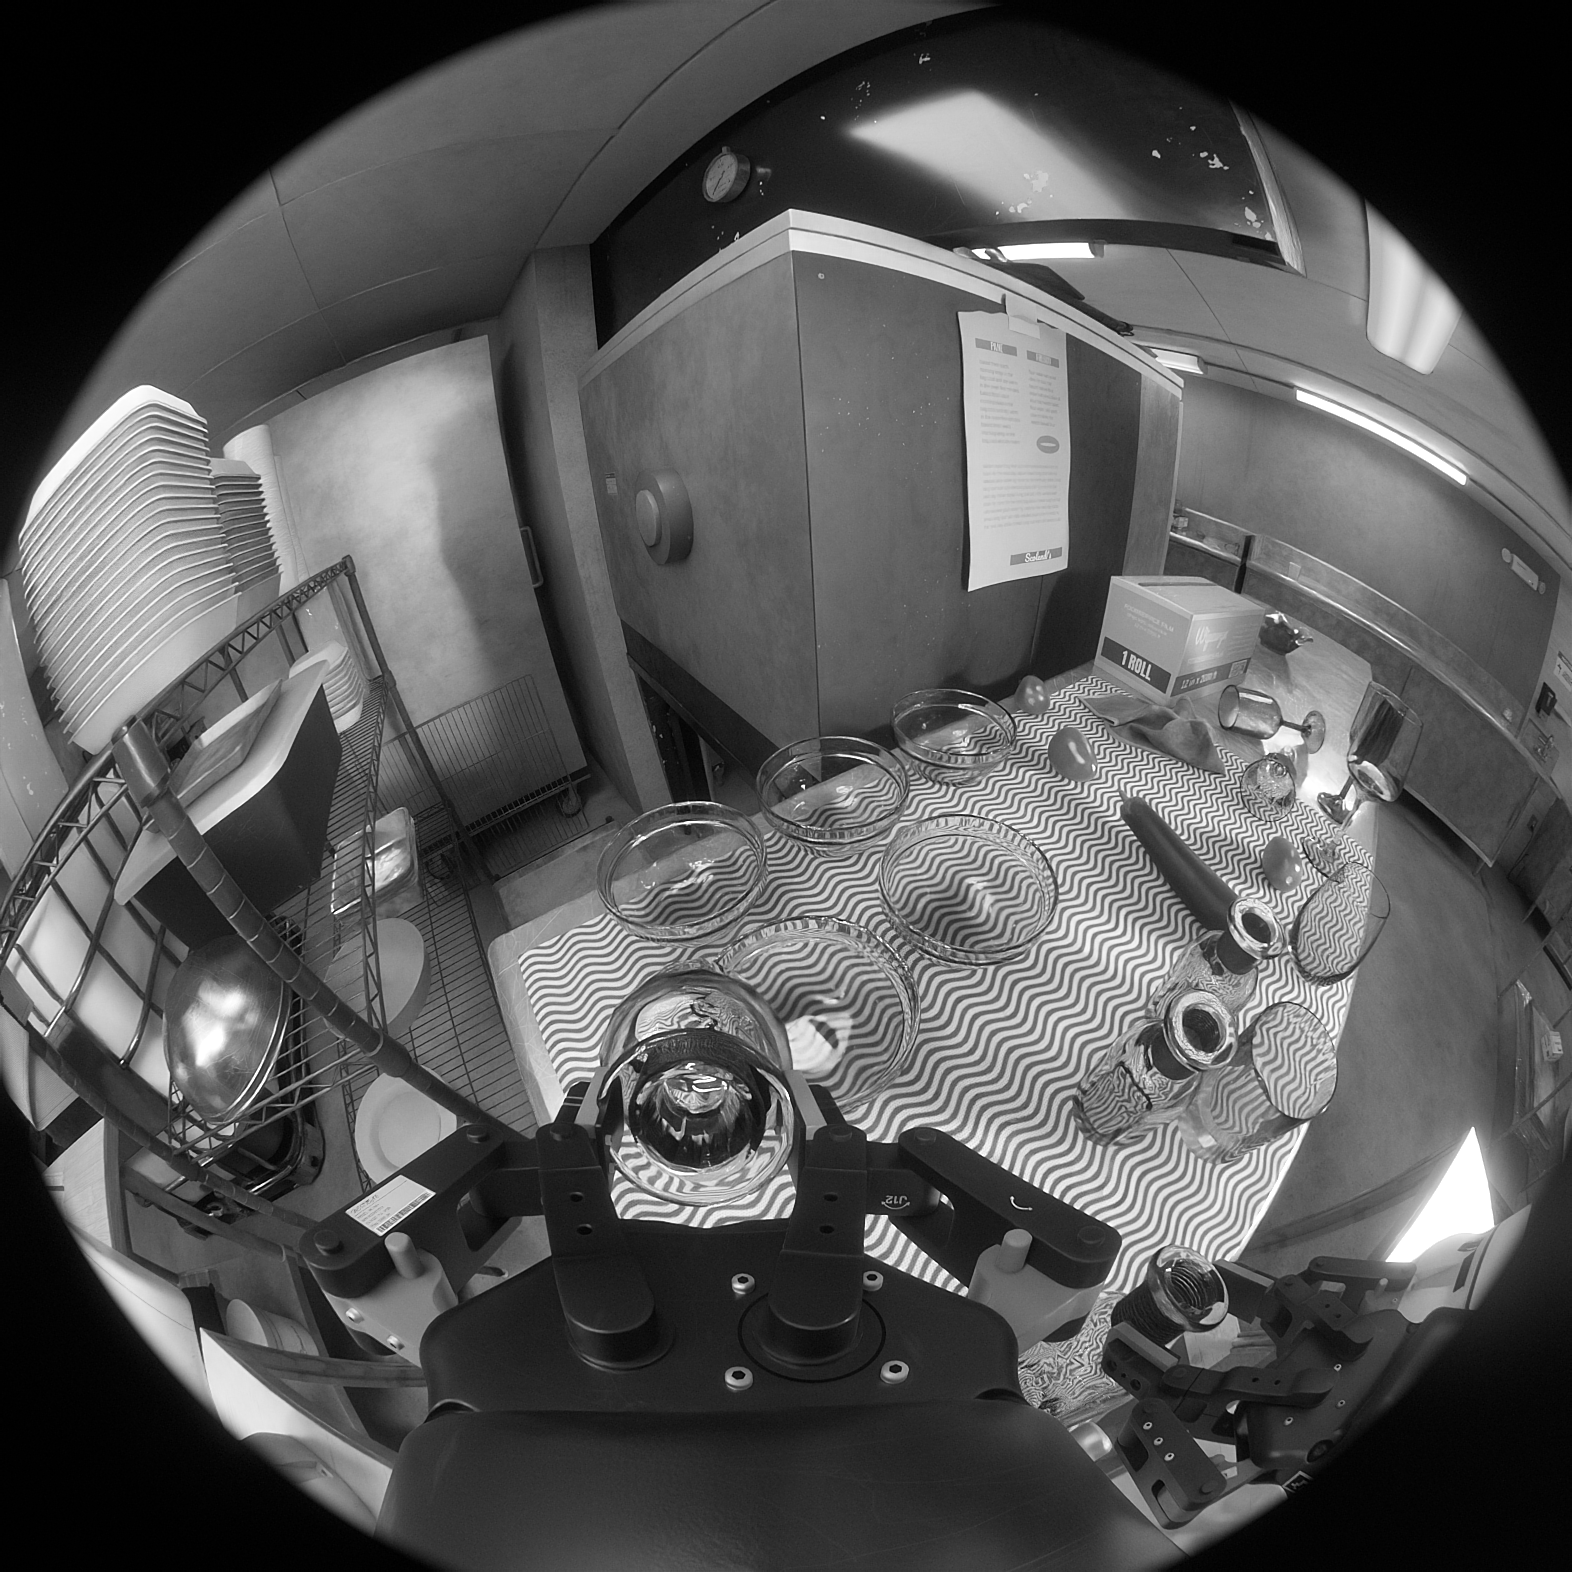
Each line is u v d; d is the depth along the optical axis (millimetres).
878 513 519
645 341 567
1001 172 184
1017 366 470
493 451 1073
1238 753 587
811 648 590
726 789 2040
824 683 617
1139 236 184
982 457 534
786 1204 264
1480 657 968
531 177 287
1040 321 440
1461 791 1147
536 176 289
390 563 1055
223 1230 294
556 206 427
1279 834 459
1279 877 378
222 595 279
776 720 752
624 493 915
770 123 239
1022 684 642
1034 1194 74
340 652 786
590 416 910
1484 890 1012
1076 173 139
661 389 600
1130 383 588
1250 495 2140
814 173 299
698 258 538
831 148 250
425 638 1245
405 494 975
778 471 484
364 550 979
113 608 114
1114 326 521
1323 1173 641
